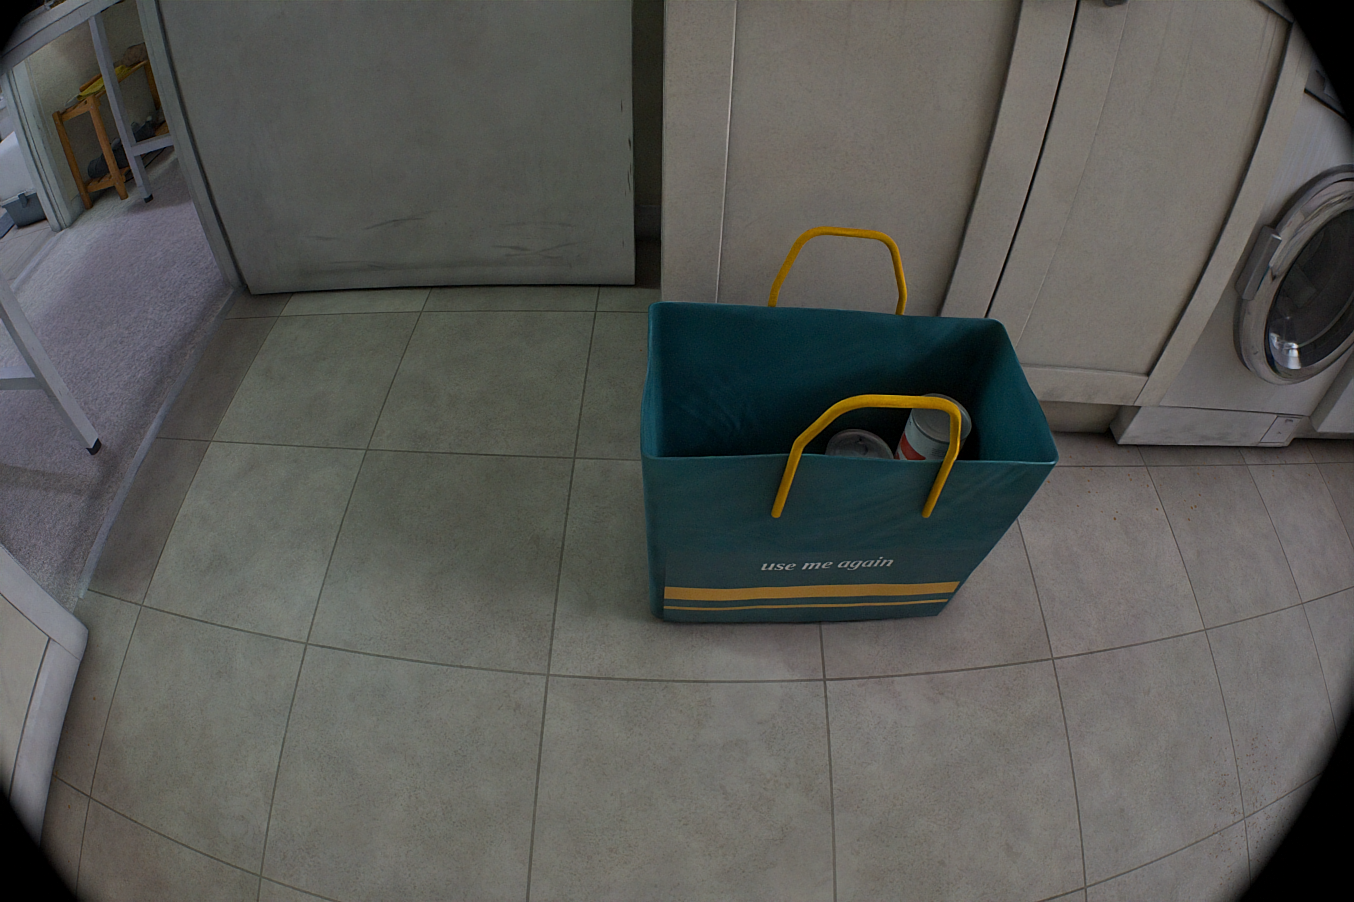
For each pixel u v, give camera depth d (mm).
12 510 859
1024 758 667
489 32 883
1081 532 887
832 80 567
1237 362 818
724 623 813
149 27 806
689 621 797
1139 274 691
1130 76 505
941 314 762
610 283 1245
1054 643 769
